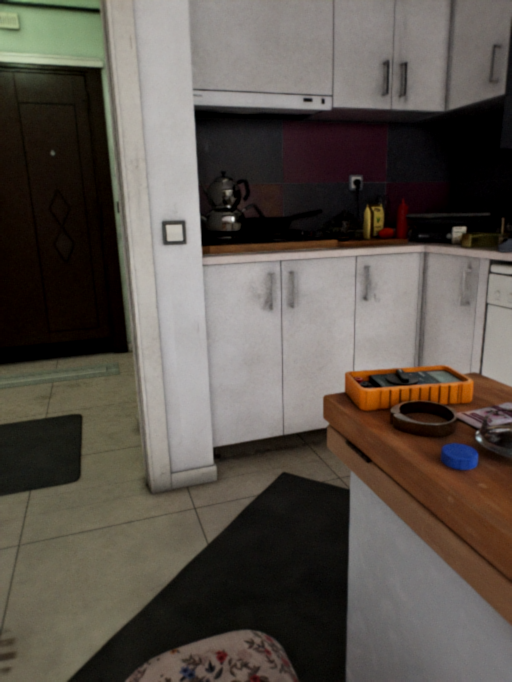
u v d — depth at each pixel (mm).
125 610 1377
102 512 1834
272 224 2263
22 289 3616
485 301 1914
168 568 1535
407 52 2267
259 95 2106
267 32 2055
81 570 1538
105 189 3618
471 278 1971
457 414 551
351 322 2193
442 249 2086
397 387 571
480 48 2148
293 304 2044
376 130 2649
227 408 2099
